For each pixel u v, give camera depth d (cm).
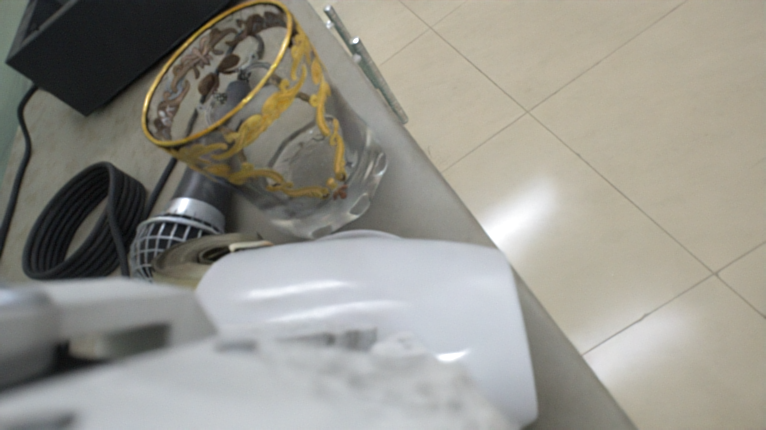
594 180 103.5
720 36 107.0
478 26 148.9
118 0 42.2
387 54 164.4
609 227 96.7
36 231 35.5
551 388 16.1
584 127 111.6
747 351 75.9
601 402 15.2
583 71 120.3
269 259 14.7
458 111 133.9
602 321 88.2
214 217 26.5
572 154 109.4
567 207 103.3
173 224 24.6
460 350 11.8
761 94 95.9
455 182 121.4
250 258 15.1
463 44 147.9
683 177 94.8
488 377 11.8
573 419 15.3
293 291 13.1
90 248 30.8
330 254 14.2
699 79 104.0
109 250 31.7
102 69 45.7
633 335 84.7
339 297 12.7
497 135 122.8
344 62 32.4
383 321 12.2
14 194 47.9
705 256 85.7
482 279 12.9
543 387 16.2
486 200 114.1
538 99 122.5
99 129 47.2
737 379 74.7
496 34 143.0
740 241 84.3
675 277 86.2
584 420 15.1
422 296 12.5
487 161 120.0
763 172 88.3
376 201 24.3
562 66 124.4
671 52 110.9
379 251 14.1
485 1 153.7
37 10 49.4
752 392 73.0
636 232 93.6
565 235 100.2
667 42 112.8
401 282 12.8
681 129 100.1
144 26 44.5
